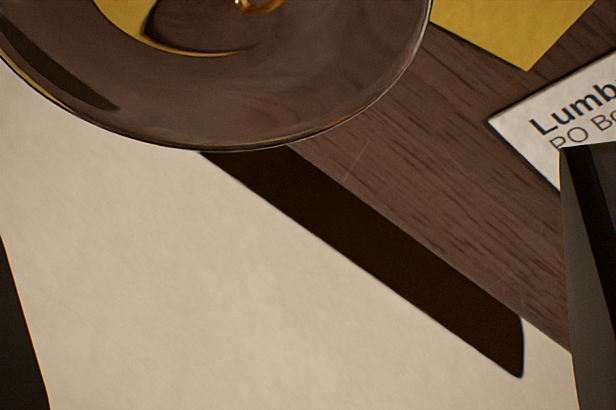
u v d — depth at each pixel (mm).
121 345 498
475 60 491
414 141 517
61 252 499
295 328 559
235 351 533
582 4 470
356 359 574
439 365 606
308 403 545
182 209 547
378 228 620
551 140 508
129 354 499
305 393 547
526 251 547
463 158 520
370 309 593
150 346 507
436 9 477
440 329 617
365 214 618
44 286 488
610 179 104
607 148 107
